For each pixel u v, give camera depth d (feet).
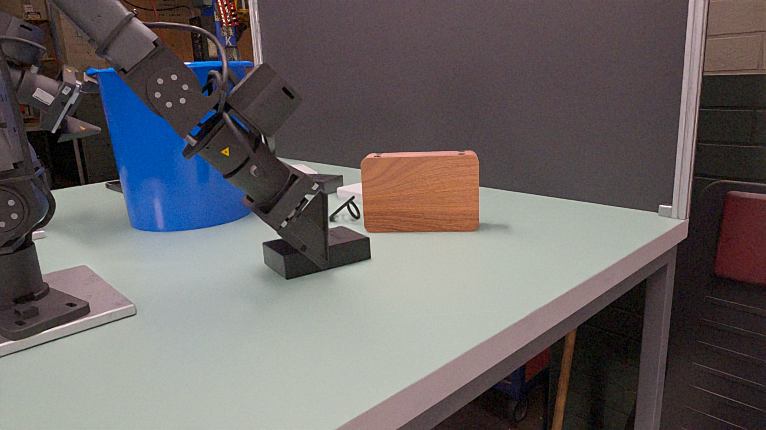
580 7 2.885
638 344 4.530
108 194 3.985
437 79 3.719
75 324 1.724
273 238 2.678
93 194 4.013
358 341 1.599
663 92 2.664
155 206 2.851
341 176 3.740
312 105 4.847
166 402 1.334
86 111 17.010
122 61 1.732
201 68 2.726
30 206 1.735
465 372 1.525
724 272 3.545
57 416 1.293
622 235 2.462
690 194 2.652
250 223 2.980
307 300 1.912
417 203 2.630
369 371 1.434
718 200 3.644
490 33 3.332
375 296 1.919
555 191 3.221
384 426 1.319
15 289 1.775
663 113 2.684
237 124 1.955
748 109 3.606
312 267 2.160
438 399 1.456
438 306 1.812
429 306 1.816
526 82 3.217
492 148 3.496
